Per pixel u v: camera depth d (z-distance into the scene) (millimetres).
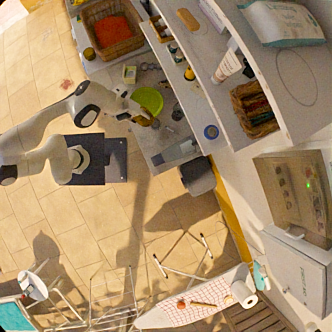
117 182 2039
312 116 301
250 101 521
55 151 874
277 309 1394
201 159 1709
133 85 1209
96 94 662
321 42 268
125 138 2041
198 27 507
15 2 1783
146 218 2087
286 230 636
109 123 2034
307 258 517
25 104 1914
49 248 1971
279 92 293
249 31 287
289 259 634
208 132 873
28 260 1935
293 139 296
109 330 2050
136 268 2082
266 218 1097
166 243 2112
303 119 298
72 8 1121
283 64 294
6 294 1868
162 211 2103
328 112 306
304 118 299
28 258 1935
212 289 1273
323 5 241
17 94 1895
